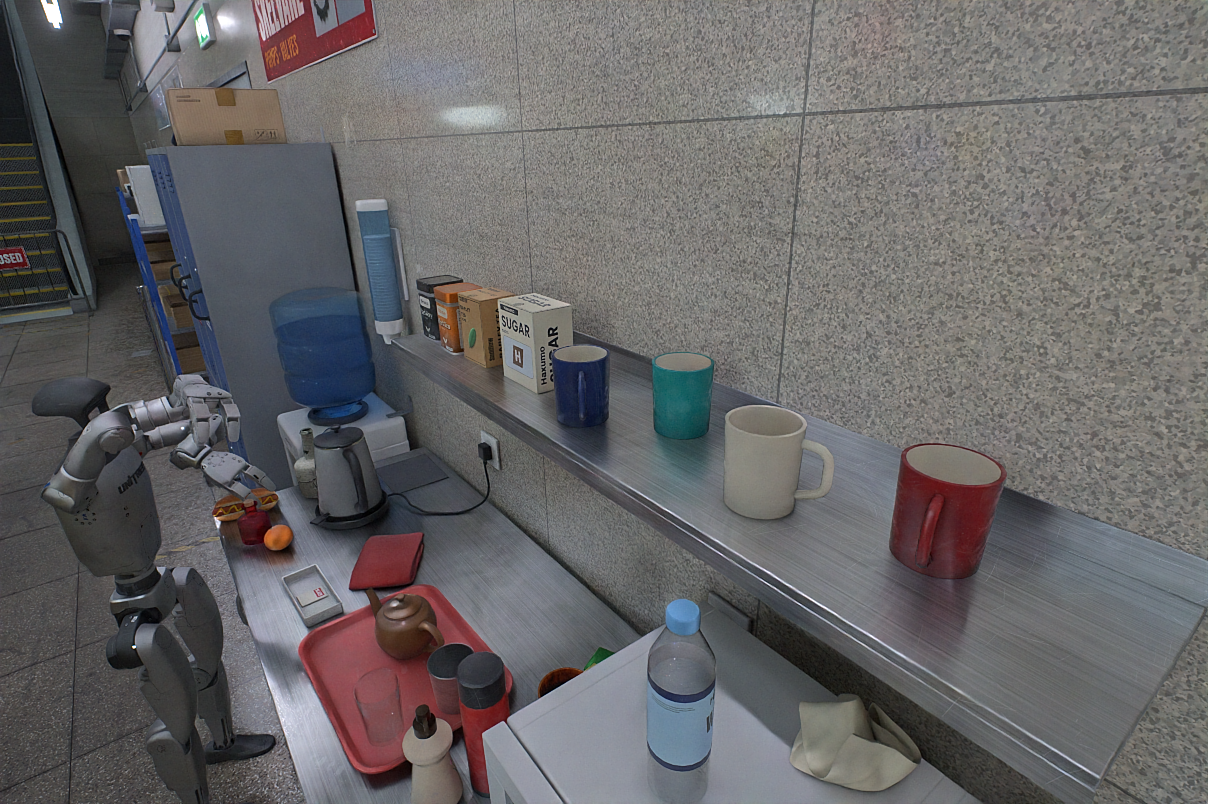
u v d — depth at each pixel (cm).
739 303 81.8
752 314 80.5
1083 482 55.2
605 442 80.5
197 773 168.3
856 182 65.1
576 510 131.8
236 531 156.7
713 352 87.9
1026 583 53.3
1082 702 42.1
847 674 82.7
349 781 93.9
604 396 84.6
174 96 181.7
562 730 70.0
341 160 200.3
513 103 112.8
